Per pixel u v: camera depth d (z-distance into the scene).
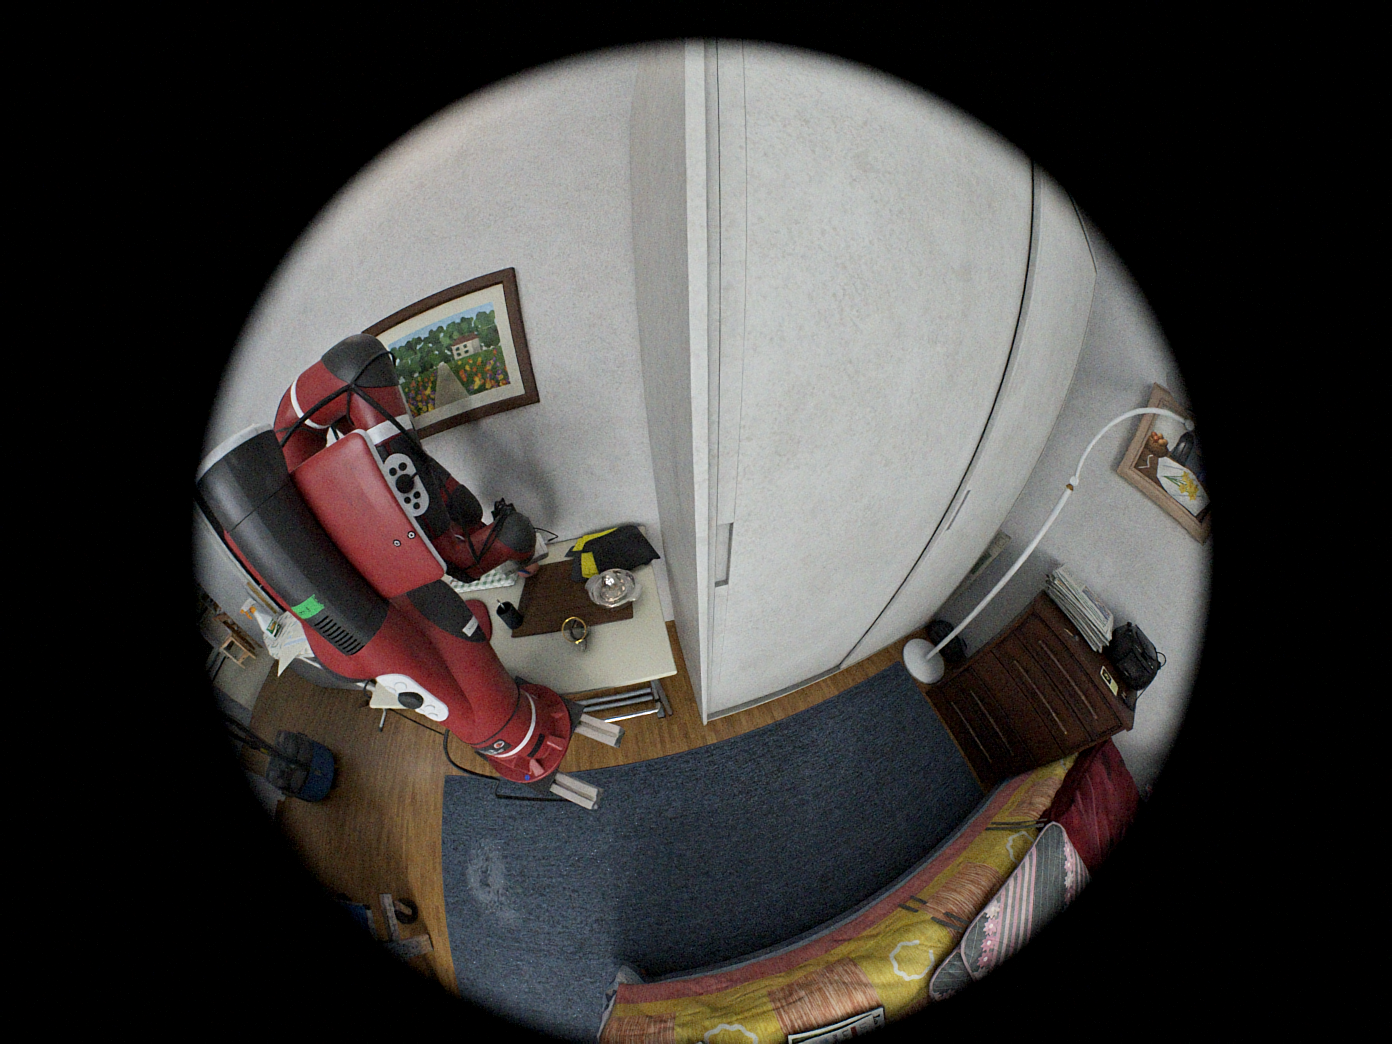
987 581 1.014
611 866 0.609
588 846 0.660
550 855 0.602
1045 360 0.285
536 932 0.325
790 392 0.281
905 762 0.851
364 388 0.173
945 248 0.159
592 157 0.230
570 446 0.750
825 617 0.723
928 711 1.011
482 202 0.222
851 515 0.459
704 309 0.183
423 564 0.182
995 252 0.145
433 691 0.205
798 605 0.617
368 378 0.171
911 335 0.251
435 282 0.309
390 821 0.448
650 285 0.316
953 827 0.553
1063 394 0.388
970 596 1.126
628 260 0.458
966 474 0.492
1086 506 0.467
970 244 0.147
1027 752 0.479
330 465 0.092
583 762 0.938
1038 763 0.418
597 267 0.450
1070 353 0.275
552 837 0.663
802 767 0.921
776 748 0.998
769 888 0.547
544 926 0.356
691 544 0.394
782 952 0.291
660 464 0.605
